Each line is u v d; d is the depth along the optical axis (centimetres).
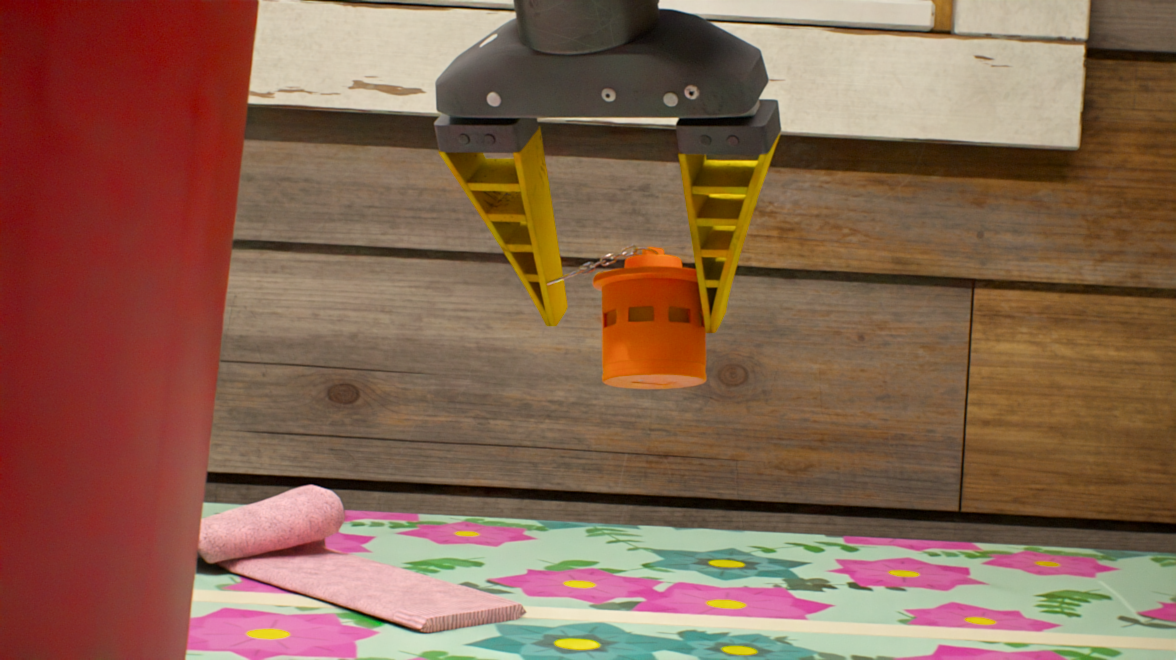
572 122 136.7
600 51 75.7
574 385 140.3
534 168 81.6
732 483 140.6
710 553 122.3
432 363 140.3
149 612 30.8
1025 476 140.5
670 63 75.1
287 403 140.5
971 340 140.1
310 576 105.7
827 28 138.9
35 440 26.8
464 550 119.1
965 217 139.1
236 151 32.7
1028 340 140.1
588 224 139.2
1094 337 140.1
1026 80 136.1
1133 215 139.1
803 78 136.2
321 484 141.4
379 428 140.5
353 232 139.3
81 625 28.5
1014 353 140.2
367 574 106.9
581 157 139.1
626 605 106.5
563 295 85.2
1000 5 135.7
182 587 32.7
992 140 136.5
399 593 102.6
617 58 75.6
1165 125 138.8
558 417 140.4
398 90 136.5
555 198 139.2
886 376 140.2
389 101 136.5
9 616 26.9
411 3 136.8
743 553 122.8
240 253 140.1
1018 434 140.4
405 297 140.2
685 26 76.6
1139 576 122.2
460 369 140.3
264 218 139.3
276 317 140.3
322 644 94.6
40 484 27.1
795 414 140.4
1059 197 139.1
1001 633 104.5
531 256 84.3
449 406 140.4
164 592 31.4
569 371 140.3
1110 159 138.9
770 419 140.4
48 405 27.0
